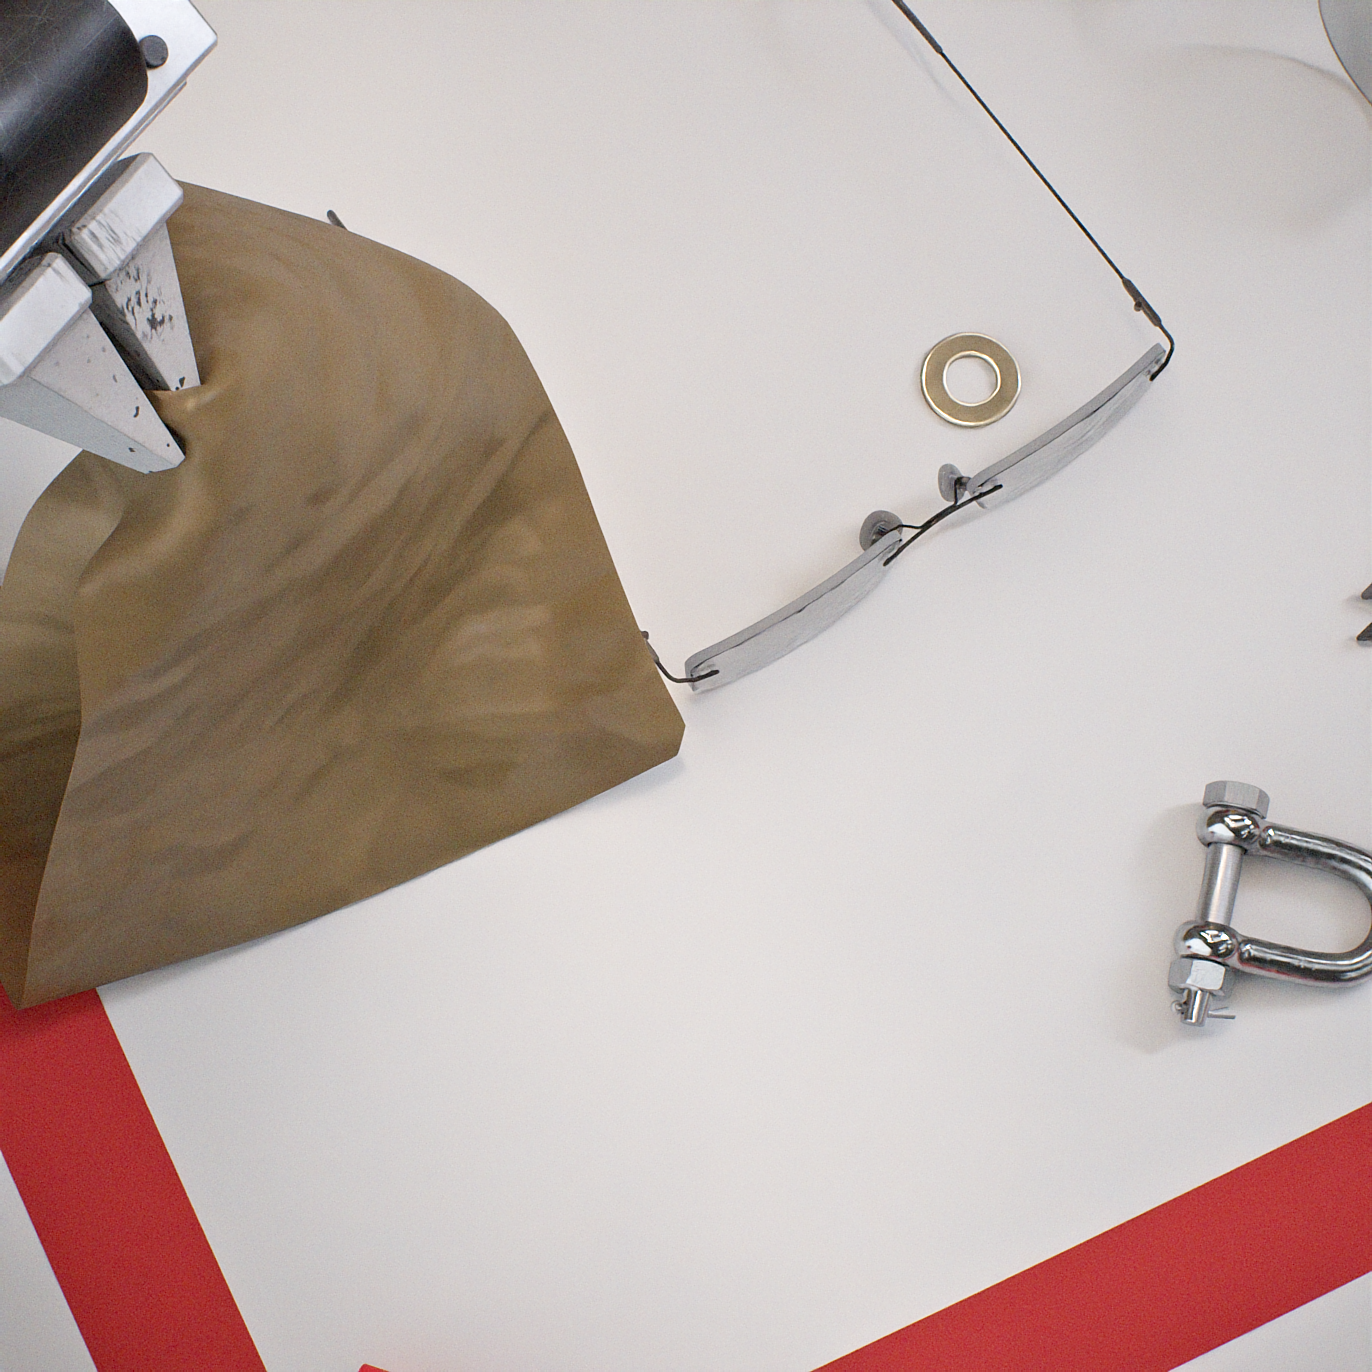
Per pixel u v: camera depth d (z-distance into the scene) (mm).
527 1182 844
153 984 856
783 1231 841
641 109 908
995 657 874
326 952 857
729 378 891
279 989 855
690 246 899
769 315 895
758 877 861
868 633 875
